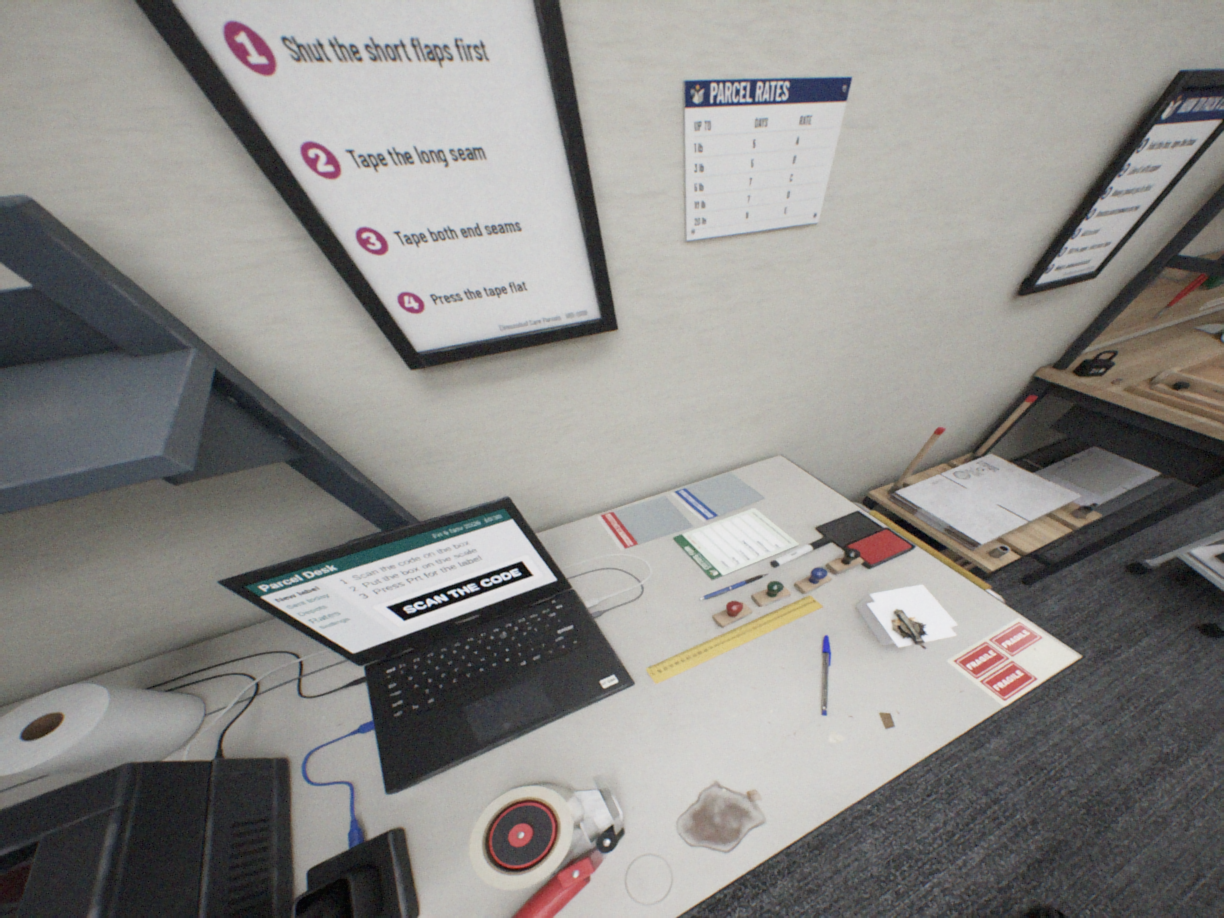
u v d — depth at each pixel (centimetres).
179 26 22.5
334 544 59.7
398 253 34.8
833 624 61.5
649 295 49.2
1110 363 108.1
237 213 30.3
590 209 37.6
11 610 47.3
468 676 55.0
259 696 56.0
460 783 48.2
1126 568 165.0
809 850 105.8
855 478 126.0
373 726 51.5
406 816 46.1
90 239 28.4
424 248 35.3
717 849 43.4
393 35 26.0
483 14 26.8
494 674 55.1
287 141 27.6
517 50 28.6
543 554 57.9
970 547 111.1
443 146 30.9
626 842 44.0
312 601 47.8
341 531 58.3
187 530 48.5
